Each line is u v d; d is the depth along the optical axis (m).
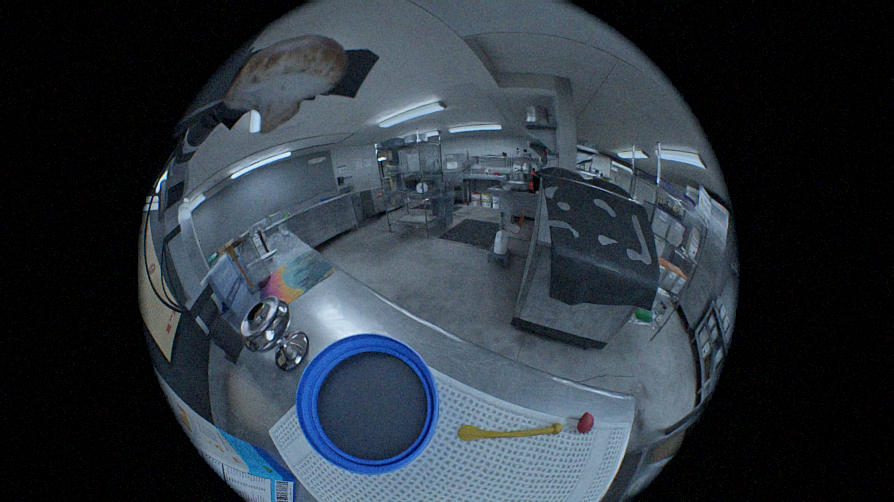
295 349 0.190
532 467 0.065
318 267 0.434
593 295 0.582
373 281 1.855
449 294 1.597
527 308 0.943
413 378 0.177
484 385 0.167
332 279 0.377
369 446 0.100
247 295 0.332
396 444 0.107
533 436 0.098
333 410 0.130
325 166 2.826
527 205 1.650
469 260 2.079
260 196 1.771
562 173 0.749
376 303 0.300
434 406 0.137
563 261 0.611
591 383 0.652
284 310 0.174
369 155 3.726
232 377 0.101
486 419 0.129
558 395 0.132
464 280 1.757
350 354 0.198
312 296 0.324
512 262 1.975
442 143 4.333
